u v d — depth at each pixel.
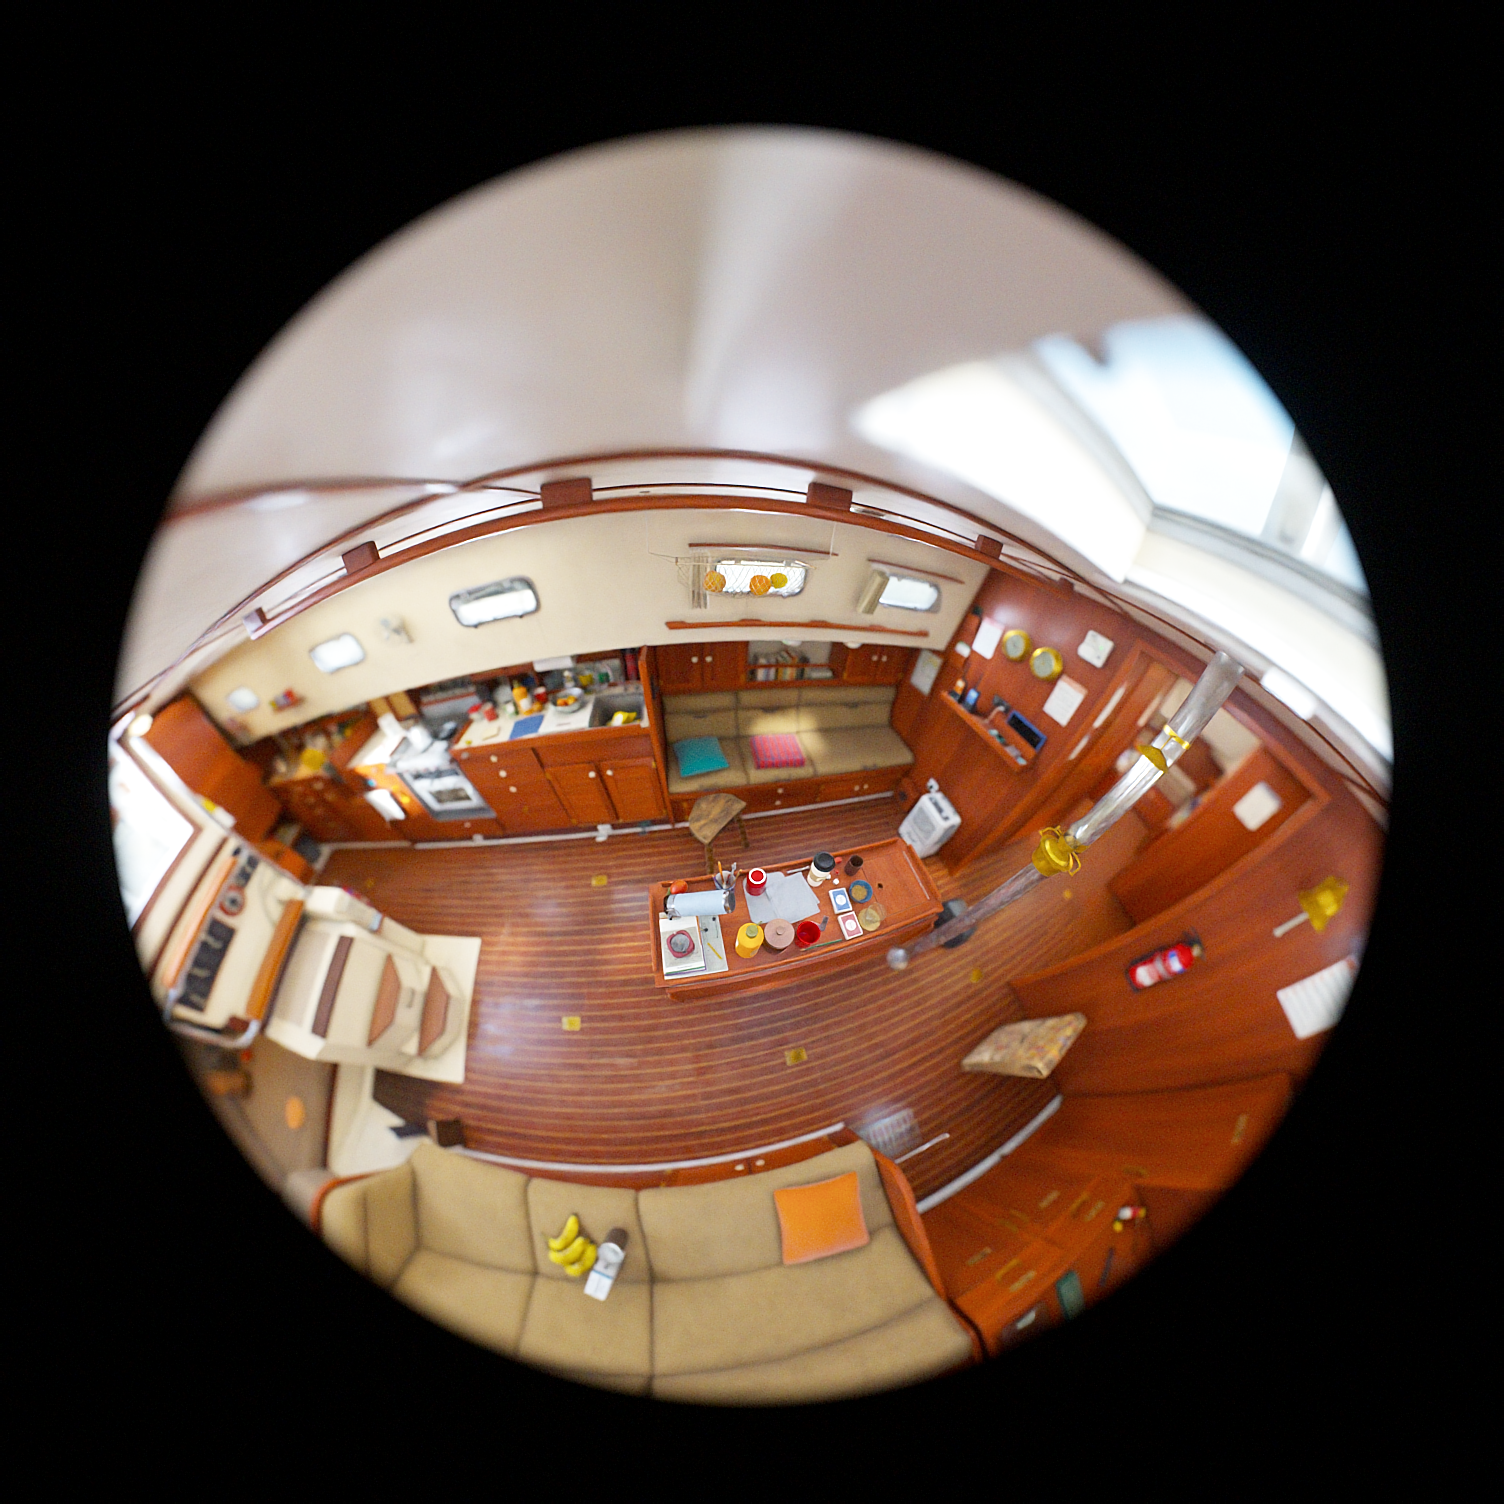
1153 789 2.176
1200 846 0.940
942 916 1.588
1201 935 0.384
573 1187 0.428
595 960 1.415
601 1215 0.358
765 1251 0.314
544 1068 0.938
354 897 0.889
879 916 1.031
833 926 1.004
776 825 2.219
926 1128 0.804
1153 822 2.157
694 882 1.098
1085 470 0.120
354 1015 0.522
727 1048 1.161
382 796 1.249
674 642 1.440
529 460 0.219
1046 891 1.779
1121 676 0.753
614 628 1.294
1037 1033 0.810
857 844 2.127
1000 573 1.241
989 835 1.587
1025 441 0.113
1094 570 0.223
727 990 1.047
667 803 1.953
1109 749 1.441
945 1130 0.776
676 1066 1.072
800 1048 1.171
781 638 1.550
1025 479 0.133
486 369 0.053
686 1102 0.946
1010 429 0.108
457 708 1.602
